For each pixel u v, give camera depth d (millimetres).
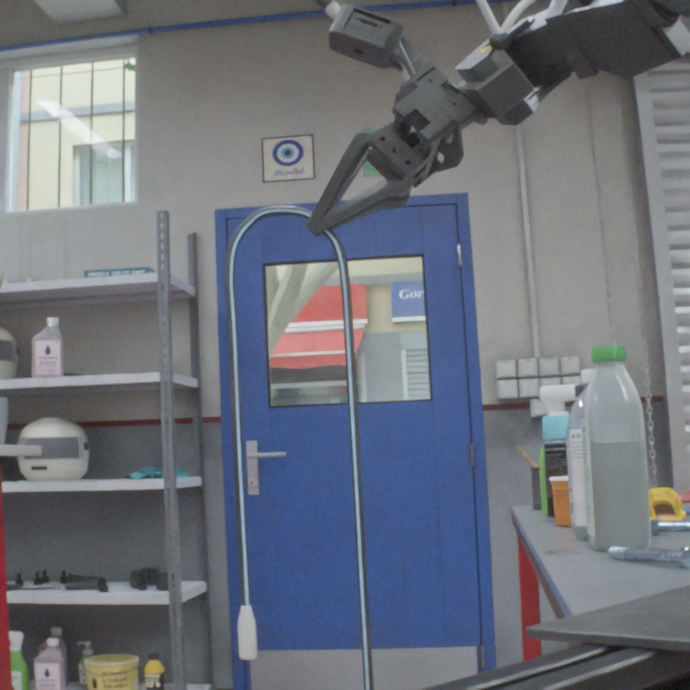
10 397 4027
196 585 3698
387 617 3736
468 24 3977
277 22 4080
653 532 1374
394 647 3719
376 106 3982
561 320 3789
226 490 3866
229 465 3877
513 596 3687
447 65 3966
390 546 3767
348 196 3951
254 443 3875
